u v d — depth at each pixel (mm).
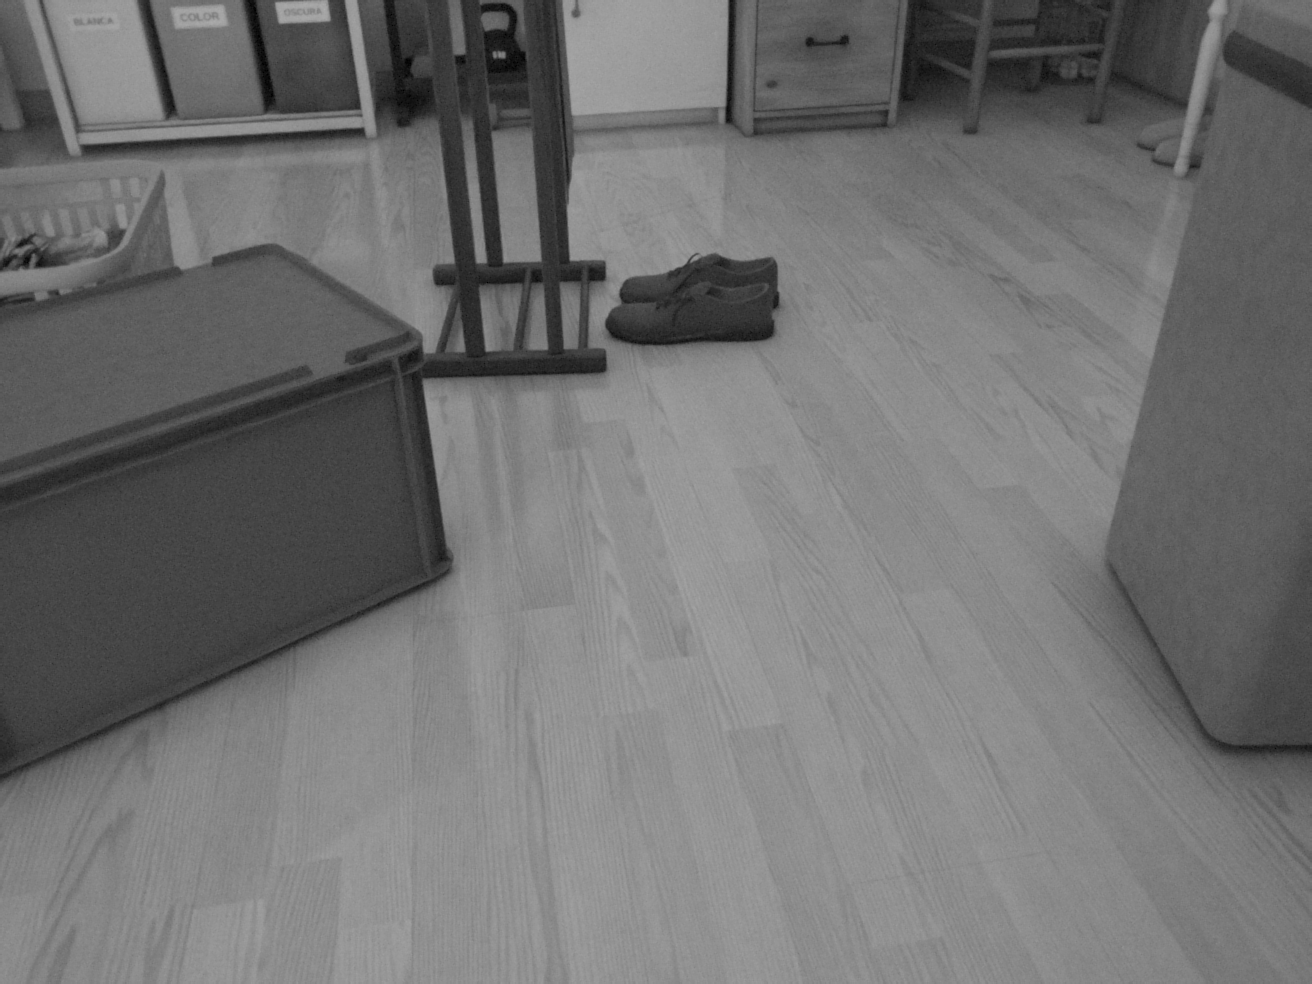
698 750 1147
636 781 1113
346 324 1273
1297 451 967
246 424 1134
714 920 978
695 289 1936
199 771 1132
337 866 1032
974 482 1567
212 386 1148
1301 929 962
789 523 1488
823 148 2939
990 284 2159
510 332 2005
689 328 1943
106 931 977
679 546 1448
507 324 2034
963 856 1031
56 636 1109
